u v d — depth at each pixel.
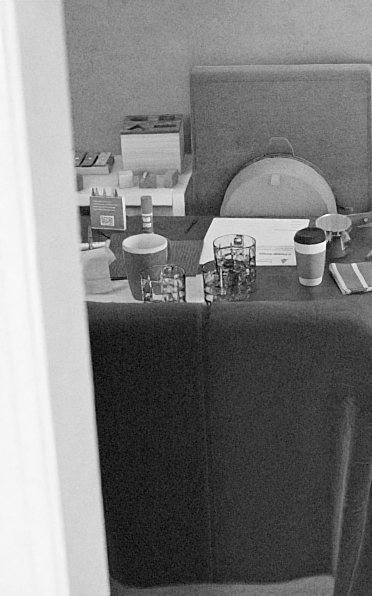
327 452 2.365
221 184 3.758
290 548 2.422
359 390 2.283
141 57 4.015
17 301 0.877
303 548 2.431
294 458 2.353
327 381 2.307
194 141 3.750
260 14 3.933
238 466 2.370
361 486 2.321
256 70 3.704
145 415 2.345
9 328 0.884
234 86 3.691
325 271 3.154
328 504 2.404
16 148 0.850
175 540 2.427
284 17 3.928
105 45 4.013
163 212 4.158
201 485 2.388
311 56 3.961
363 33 3.921
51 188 0.916
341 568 2.370
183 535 2.425
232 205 3.548
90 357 2.318
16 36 0.827
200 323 2.306
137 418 2.347
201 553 2.437
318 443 2.356
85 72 4.049
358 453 2.302
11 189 0.852
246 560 2.434
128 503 2.395
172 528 2.418
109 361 2.317
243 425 2.341
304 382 2.303
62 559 0.955
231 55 3.985
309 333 2.283
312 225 3.405
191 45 3.987
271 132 3.701
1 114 0.834
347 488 2.325
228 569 2.445
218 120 3.710
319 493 2.396
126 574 2.449
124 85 4.051
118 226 3.433
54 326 0.926
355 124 3.683
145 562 2.435
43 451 0.920
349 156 3.706
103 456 2.373
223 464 2.370
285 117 3.687
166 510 2.406
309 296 3.037
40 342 0.897
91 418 1.042
